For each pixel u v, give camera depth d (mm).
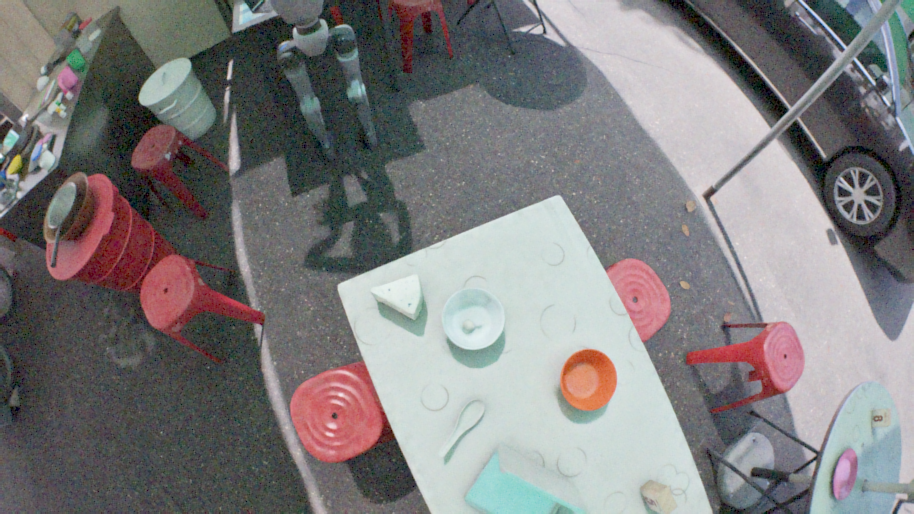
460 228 1681
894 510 338
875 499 503
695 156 1847
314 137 1881
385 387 745
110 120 1399
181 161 1765
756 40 1769
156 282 1130
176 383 1423
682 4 2534
